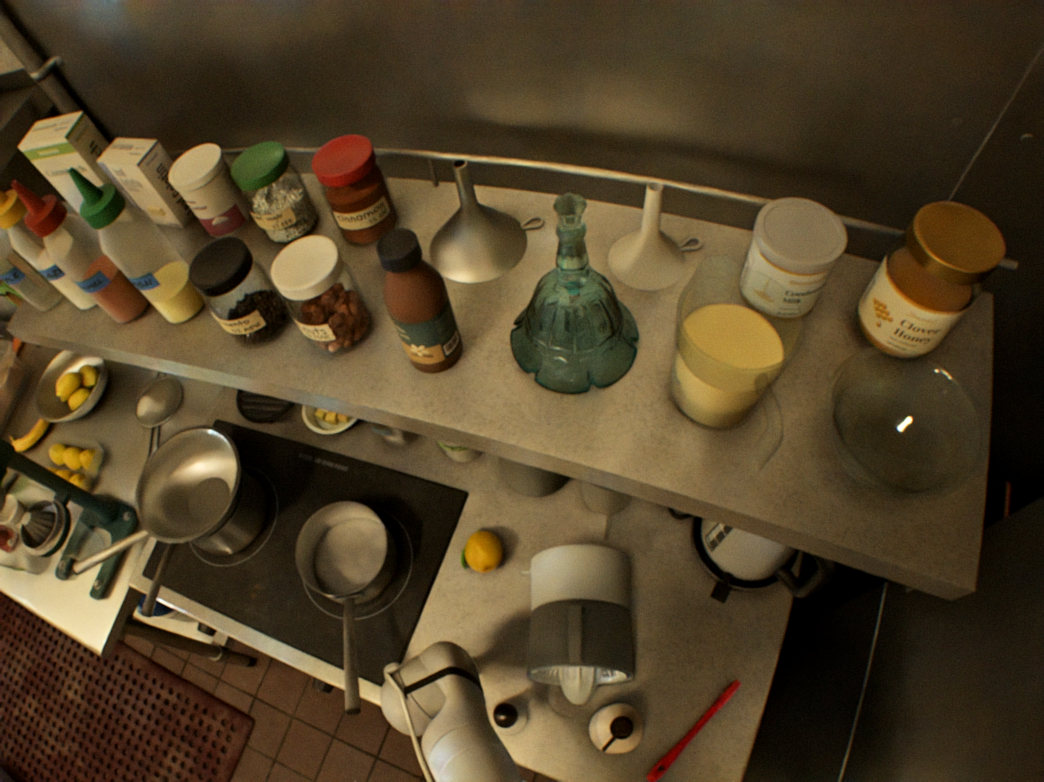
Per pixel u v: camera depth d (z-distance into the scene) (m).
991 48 0.313
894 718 0.634
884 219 0.490
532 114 0.578
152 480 1.113
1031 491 0.703
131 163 0.654
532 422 0.530
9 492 1.556
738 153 0.511
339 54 0.590
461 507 1.080
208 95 0.714
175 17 0.599
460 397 0.558
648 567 0.960
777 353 0.418
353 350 0.608
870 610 0.805
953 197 0.430
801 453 0.453
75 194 0.767
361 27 0.546
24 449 1.568
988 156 0.381
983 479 0.400
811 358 0.473
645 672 0.913
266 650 1.105
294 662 1.083
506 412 0.540
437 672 0.587
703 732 0.859
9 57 0.736
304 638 1.087
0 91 0.815
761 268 0.457
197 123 0.775
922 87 0.365
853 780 0.683
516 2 0.462
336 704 1.965
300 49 0.599
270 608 1.124
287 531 1.162
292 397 0.640
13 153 0.791
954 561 0.391
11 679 2.380
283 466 1.210
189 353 0.675
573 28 0.465
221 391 1.324
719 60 0.434
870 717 0.698
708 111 0.485
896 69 0.364
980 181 0.403
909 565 0.402
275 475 1.209
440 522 1.082
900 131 0.407
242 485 1.092
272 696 2.034
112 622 1.319
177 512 1.130
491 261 0.581
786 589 0.883
